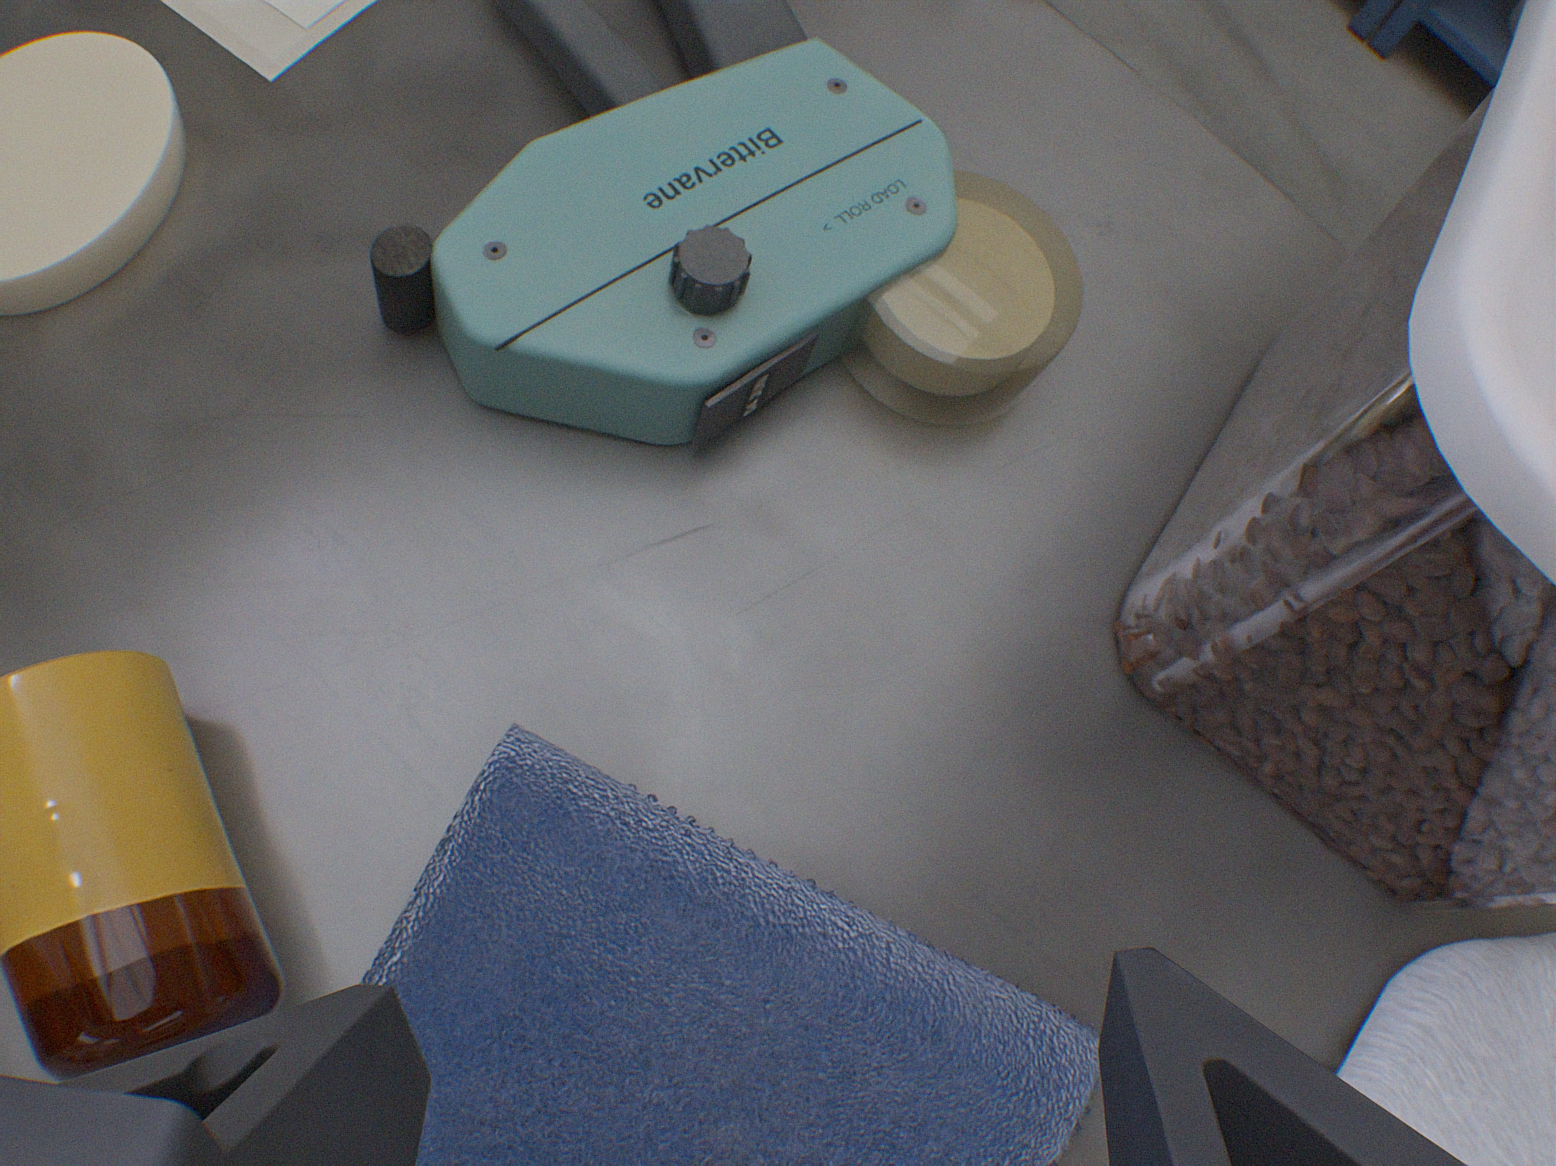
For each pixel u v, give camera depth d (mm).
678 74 392
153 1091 92
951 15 423
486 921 292
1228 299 405
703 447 352
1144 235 406
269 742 305
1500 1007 318
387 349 344
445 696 318
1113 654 356
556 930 292
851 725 336
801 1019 291
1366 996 338
